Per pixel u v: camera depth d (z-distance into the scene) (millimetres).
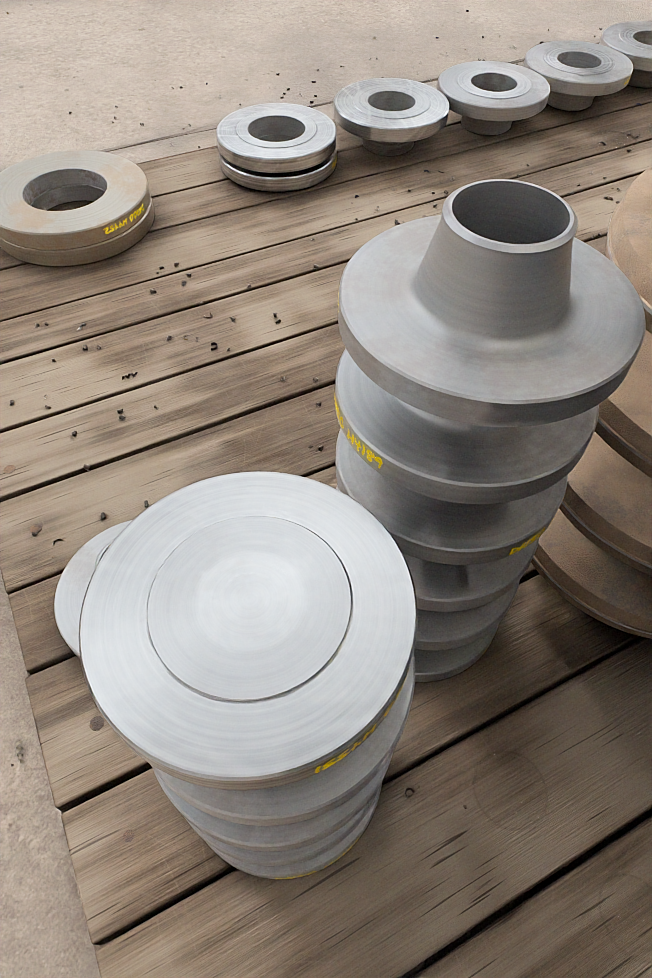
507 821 489
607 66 1165
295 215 991
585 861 476
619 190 1042
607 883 466
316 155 997
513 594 511
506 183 312
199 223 975
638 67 1212
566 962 438
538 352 303
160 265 910
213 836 356
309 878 465
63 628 558
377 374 308
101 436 717
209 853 474
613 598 509
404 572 306
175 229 965
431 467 343
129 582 301
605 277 339
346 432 372
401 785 503
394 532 394
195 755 256
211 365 788
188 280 889
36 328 825
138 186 938
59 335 818
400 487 414
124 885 461
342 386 379
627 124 1183
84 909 453
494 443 353
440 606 444
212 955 438
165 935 445
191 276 895
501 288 289
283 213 994
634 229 373
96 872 466
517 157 1106
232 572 303
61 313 844
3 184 937
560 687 552
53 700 540
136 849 475
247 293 874
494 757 517
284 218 986
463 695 546
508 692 548
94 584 301
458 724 531
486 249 280
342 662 279
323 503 330
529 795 500
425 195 1030
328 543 315
